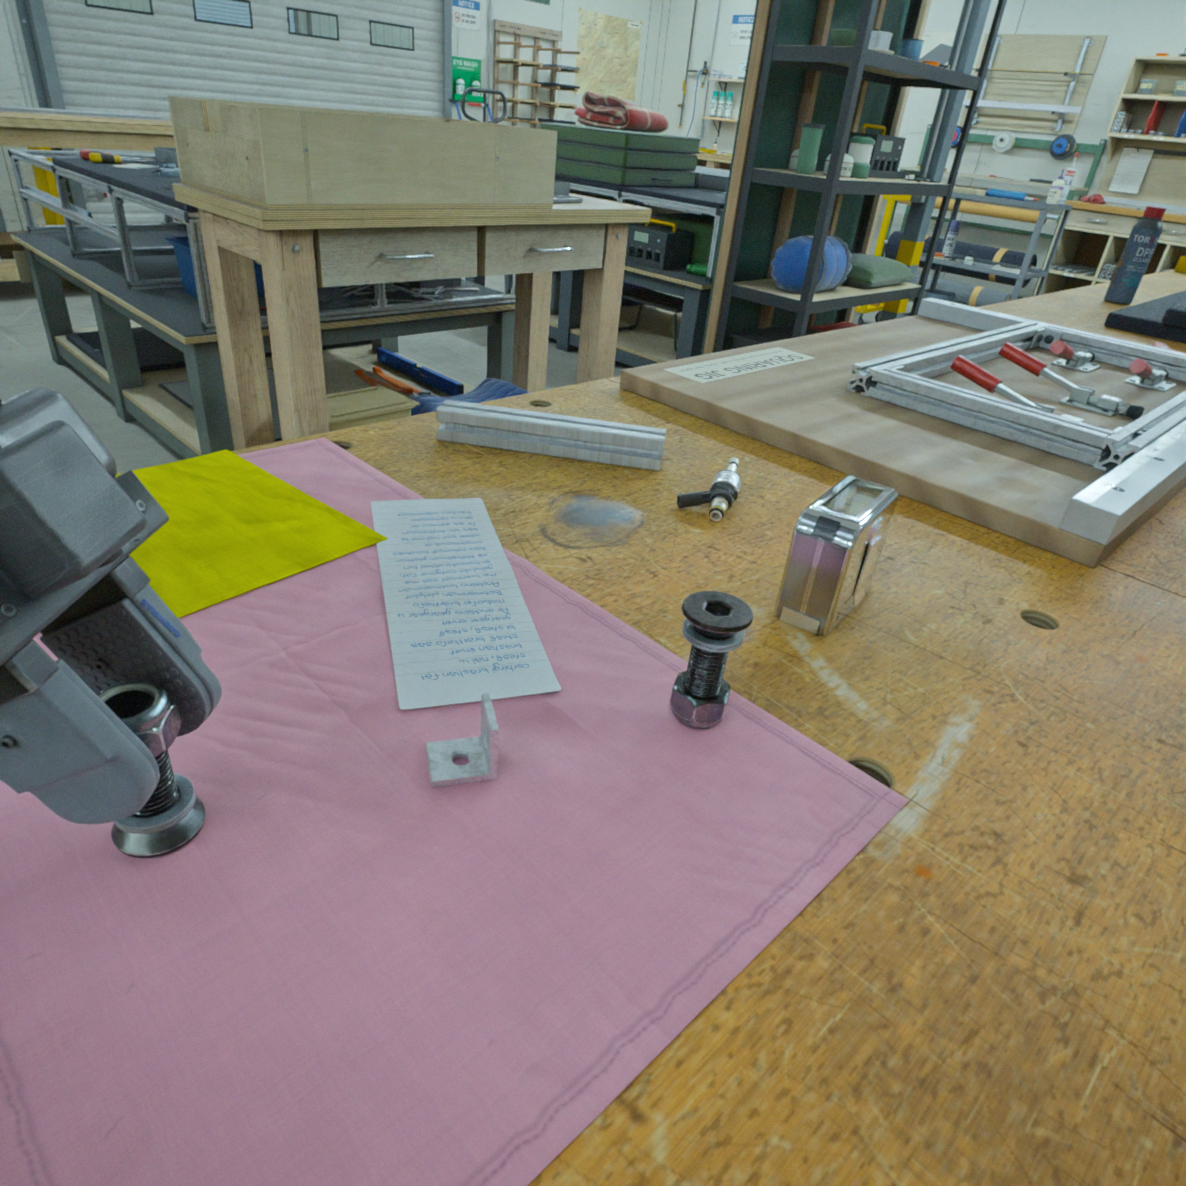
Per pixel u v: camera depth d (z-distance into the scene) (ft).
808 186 10.127
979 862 0.976
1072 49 19.629
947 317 3.721
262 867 0.878
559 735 1.106
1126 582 1.672
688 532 1.697
